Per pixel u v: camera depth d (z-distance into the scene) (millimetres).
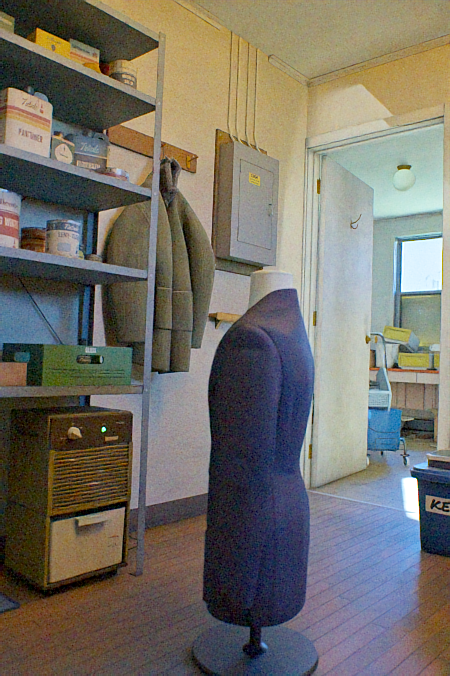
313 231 3491
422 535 2374
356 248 3946
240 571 1282
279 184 3285
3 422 2060
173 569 2078
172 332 2430
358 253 3976
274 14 2803
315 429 3496
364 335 4081
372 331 6876
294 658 1446
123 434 1985
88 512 2136
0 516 2050
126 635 1567
